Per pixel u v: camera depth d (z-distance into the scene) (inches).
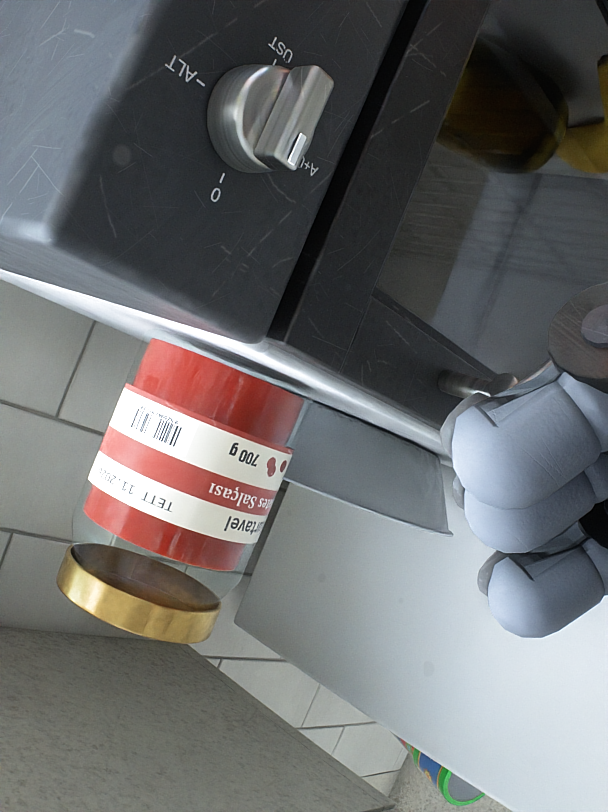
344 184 9.33
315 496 29.48
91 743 19.20
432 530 16.94
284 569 29.45
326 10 8.31
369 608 26.52
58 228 6.87
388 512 16.05
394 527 26.82
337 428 16.13
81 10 7.94
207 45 7.38
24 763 16.85
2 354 22.09
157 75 7.10
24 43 8.86
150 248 7.62
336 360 9.95
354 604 26.96
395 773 47.76
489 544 3.25
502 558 3.58
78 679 22.82
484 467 2.68
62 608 26.05
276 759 22.87
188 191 7.74
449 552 25.16
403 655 25.14
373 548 27.13
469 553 24.69
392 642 25.55
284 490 32.73
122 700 22.67
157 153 7.36
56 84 7.69
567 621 3.41
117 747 19.58
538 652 22.25
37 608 25.30
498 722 22.38
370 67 9.04
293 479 15.23
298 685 37.28
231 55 7.61
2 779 15.81
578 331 2.70
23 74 8.49
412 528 26.34
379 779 46.43
